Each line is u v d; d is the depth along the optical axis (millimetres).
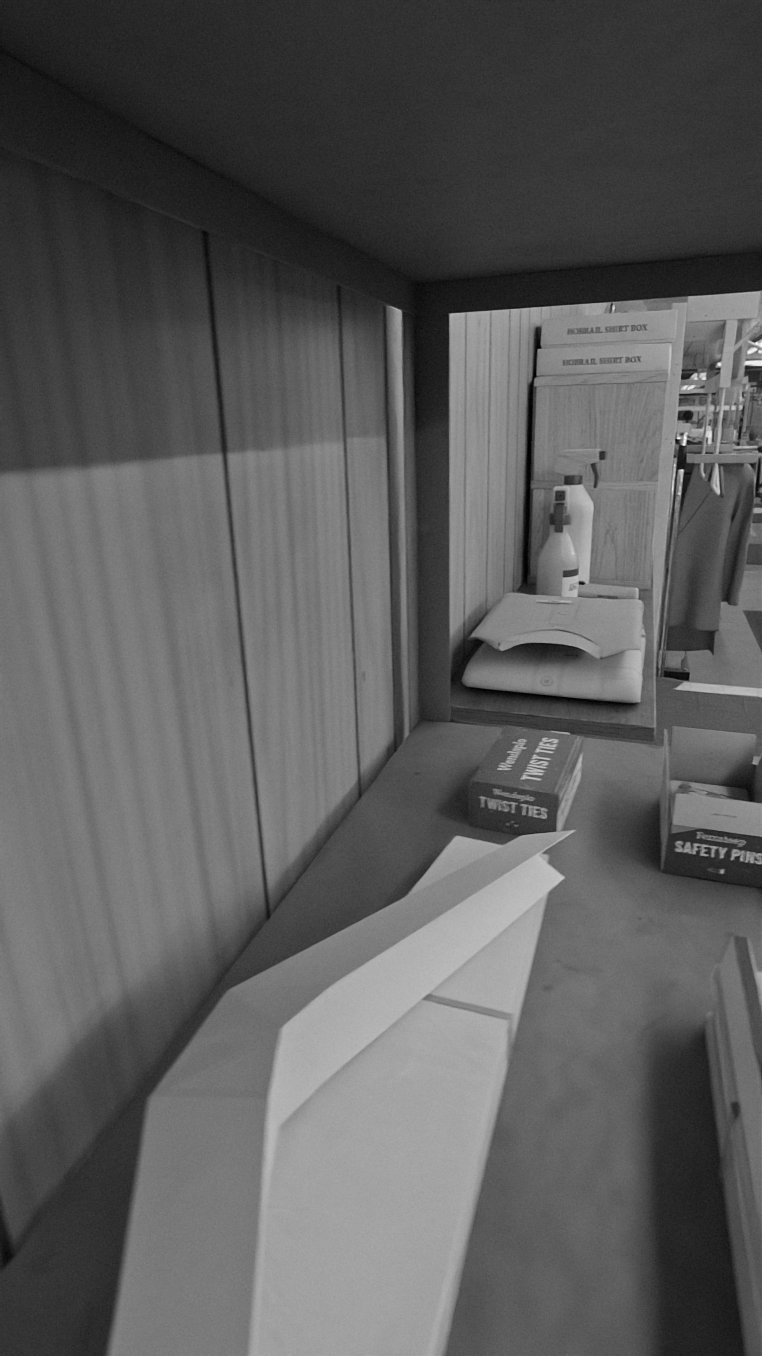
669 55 244
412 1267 246
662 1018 379
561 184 374
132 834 354
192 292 365
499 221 442
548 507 1416
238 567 430
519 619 961
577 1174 302
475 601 1070
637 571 1397
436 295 634
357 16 215
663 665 2284
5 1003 286
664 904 468
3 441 265
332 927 455
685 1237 278
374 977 355
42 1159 313
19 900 289
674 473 2640
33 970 299
